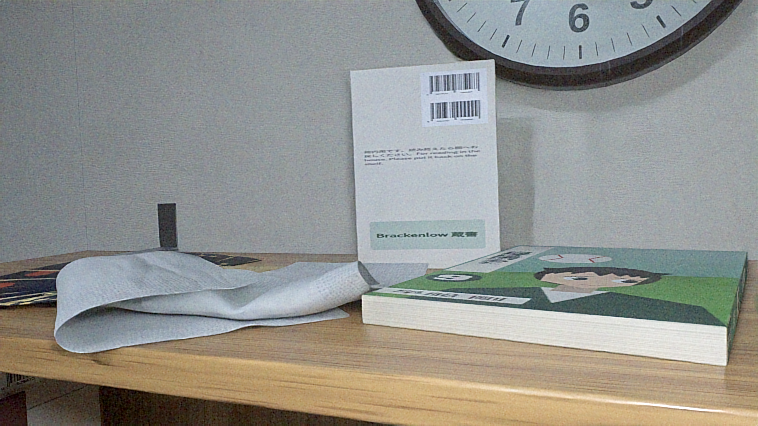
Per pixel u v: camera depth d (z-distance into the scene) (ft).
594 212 1.587
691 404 0.554
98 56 2.234
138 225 2.208
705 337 0.661
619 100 1.546
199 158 2.081
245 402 0.748
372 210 1.455
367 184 1.454
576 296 0.840
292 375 0.719
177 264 1.050
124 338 0.860
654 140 1.520
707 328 0.659
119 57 2.194
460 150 1.403
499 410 0.622
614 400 0.578
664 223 1.523
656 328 0.687
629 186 1.550
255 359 0.747
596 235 1.588
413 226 1.437
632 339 0.702
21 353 0.905
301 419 1.874
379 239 1.456
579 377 0.637
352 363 0.716
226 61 2.013
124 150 2.212
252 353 0.775
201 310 0.935
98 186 2.274
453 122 1.403
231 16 1.994
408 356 0.736
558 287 0.911
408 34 1.758
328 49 1.862
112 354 0.832
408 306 0.867
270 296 0.912
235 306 0.933
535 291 0.887
